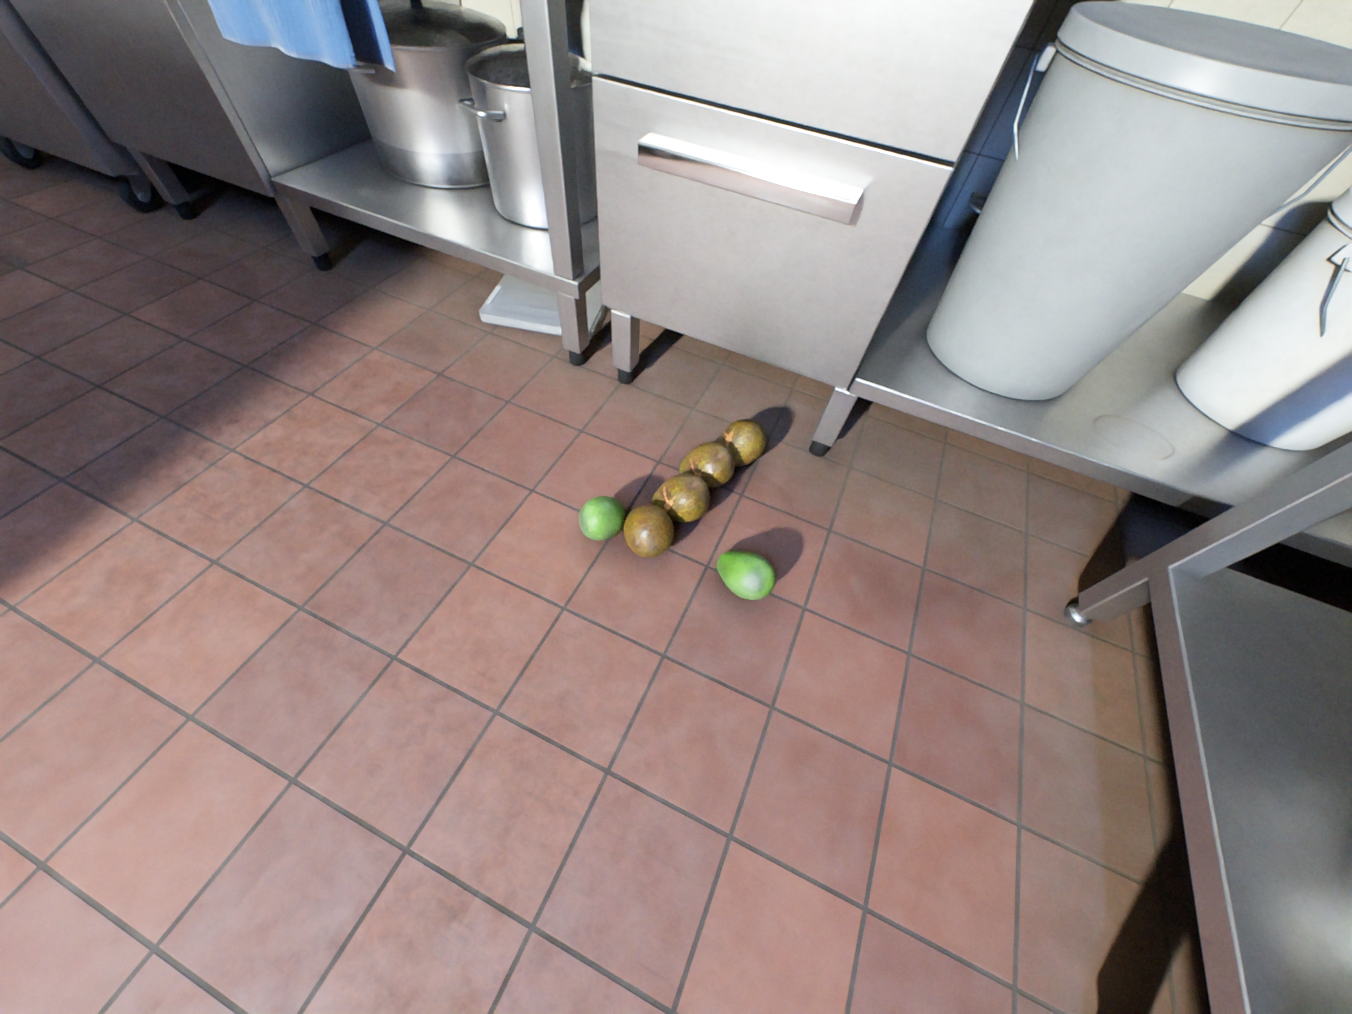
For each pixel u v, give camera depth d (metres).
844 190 0.528
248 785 0.522
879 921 0.500
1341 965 0.373
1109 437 0.689
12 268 0.981
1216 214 0.486
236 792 0.518
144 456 0.751
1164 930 0.516
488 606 0.658
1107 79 0.467
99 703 0.554
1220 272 0.929
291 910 0.468
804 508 0.799
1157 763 0.613
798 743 0.592
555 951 0.467
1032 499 0.852
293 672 0.590
